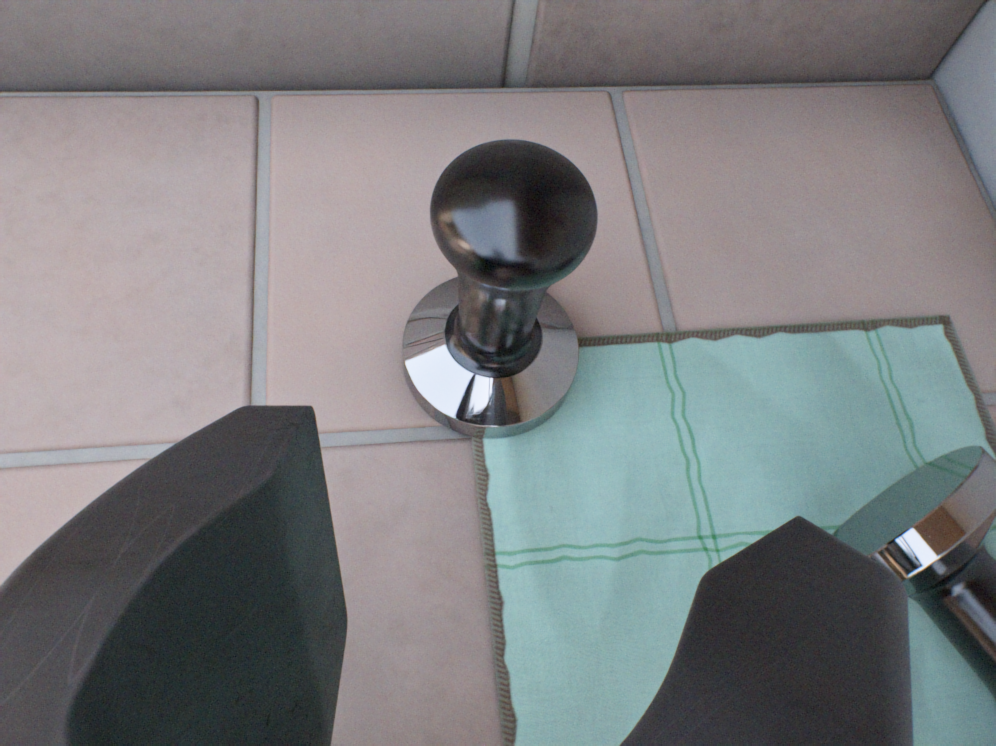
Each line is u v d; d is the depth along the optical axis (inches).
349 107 12.85
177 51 12.34
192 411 10.37
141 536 4.16
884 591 4.20
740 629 3.77
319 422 10.44
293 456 5.18
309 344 10.92
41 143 12.05
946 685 9.55
